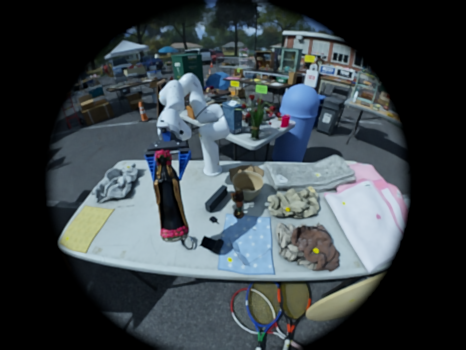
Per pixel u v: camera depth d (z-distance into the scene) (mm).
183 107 742
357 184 810
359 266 569
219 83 5853
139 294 1115
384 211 671
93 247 652
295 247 618
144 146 2869
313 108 1744
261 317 1008
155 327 949
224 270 594
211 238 695
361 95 4260
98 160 2574
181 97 731
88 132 3601
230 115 1384
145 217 785
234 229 728
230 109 1349
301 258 605
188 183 973
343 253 619
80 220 761
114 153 2727
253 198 858
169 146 544
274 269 590
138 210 819
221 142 2904
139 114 4335
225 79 4077
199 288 1166
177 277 1226
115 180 959
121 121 3994
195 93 847
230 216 781
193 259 628
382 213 666
